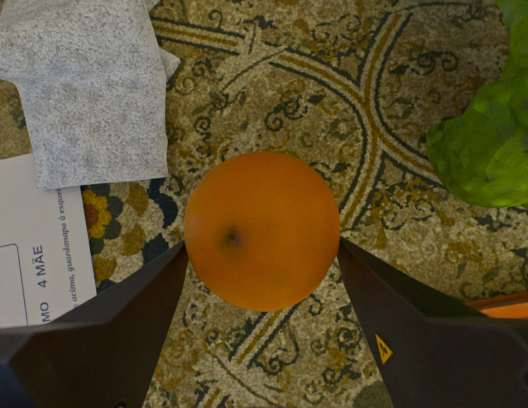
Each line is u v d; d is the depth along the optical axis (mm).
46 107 155
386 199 156
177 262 111
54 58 136
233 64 166
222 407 152
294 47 165
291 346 153
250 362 153
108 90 157
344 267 115
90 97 156
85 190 165
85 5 132
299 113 162
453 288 151
